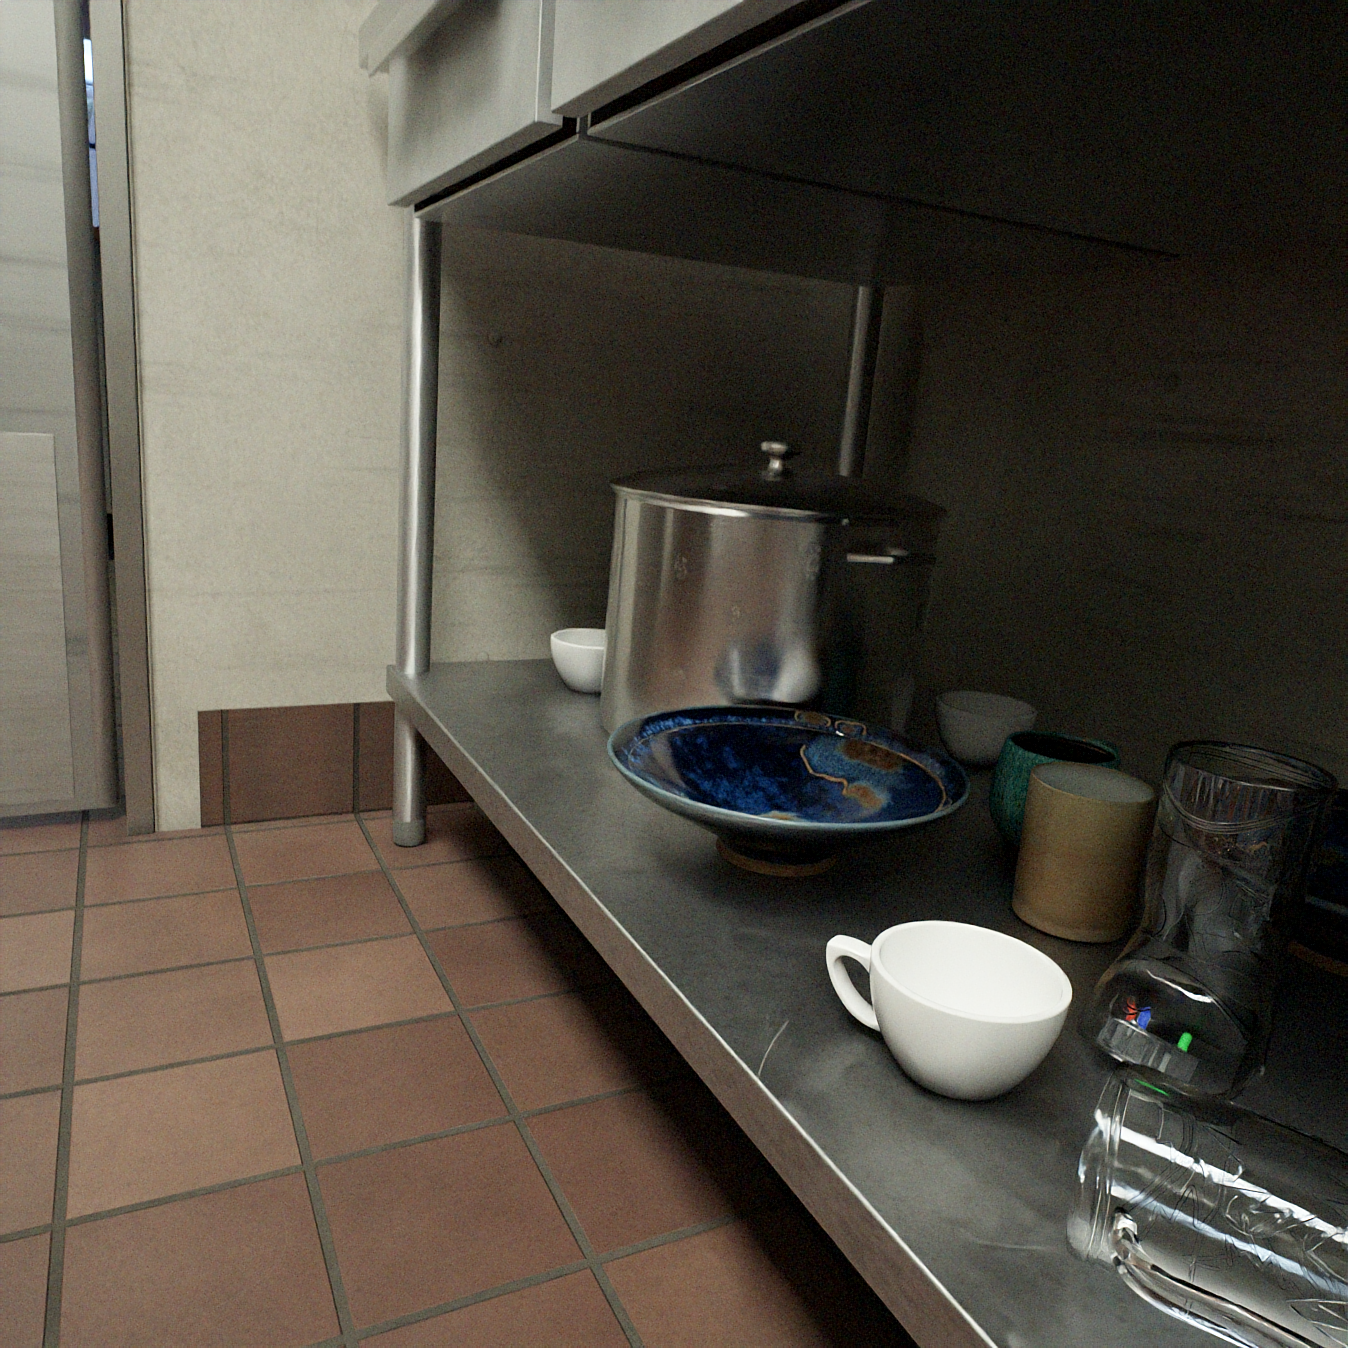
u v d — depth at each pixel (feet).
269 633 4.193
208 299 3.808
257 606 4.148
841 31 1.535
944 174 2.351
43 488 3.850
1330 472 3.107
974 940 1.931
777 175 2.537
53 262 3.697
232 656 4.153
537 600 4.662
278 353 3.954
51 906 3.563
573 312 4.410
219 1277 2.164
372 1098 2.741
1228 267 3.365
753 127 2.092
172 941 3.408
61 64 3.566
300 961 3.353
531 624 4.678
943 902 2.475
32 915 3.496
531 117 2.296
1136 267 3.668
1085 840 2.263
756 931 2.263
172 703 4.099
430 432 3.861
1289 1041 2.008
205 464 3.939
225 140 3.709
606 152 2.406
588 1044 3.045
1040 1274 1.401
